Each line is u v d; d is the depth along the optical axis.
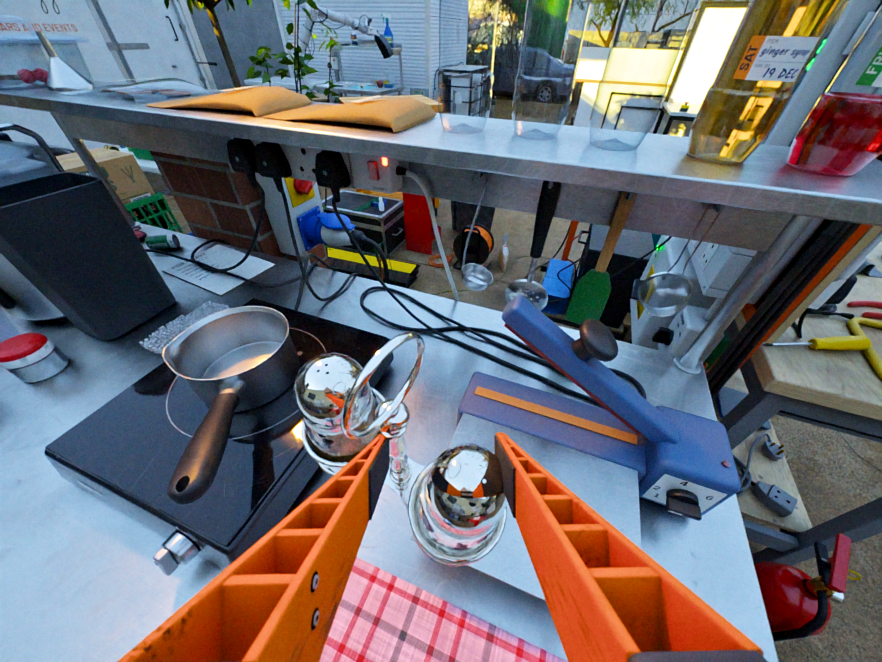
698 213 0.436
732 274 0.622
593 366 0.353
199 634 0.058
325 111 0.421
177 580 0.348
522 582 0.303
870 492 1.332
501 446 0.145
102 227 0.547
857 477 1.377
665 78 3.842
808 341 0.691
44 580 0.346
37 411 0.495
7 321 0.641
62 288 0.526
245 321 0.484
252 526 0.337
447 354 0.600
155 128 0.680
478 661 0.307
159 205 1.807
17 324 0.636
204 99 0.470
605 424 0.427
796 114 0.490
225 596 0.063
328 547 0.077
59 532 0.379
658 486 0.379
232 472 0.368
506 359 0.594
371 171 0.517
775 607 0.805
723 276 0.630
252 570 0.071
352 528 0.098
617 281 1.281
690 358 0.570
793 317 0.595
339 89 3.650
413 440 0.473
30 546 0.368
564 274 1.549
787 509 1.003
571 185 0.469
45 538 0.374
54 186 0.550
